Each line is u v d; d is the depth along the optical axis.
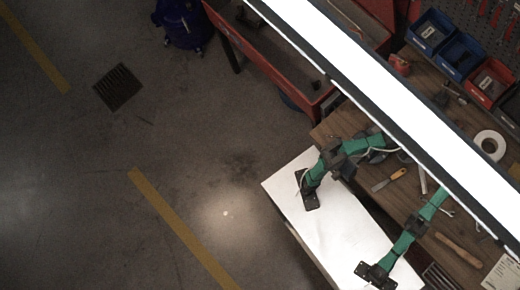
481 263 2.613
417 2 2.715
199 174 3.938
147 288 3.743
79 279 3.823
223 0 3.434
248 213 3.808
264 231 3.757
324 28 1.121
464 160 1.004
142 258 3.811
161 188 3.944
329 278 3.471
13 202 4.067
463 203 1.005
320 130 2.963
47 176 4.092
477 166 0.997
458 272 2.651
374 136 2.503
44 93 4.309
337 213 2.805
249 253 3.726
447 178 1.004
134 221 3.898
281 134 3.945
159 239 3.835
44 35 4.476
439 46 2.525
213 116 4.055
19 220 4.017
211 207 3.855
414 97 1.057
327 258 2.745
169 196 3.919
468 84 2.447
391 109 1.052
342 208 2.809
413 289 2.643
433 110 1.045
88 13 4.478
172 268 3.763
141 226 3.880
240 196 3.851
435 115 1.042
